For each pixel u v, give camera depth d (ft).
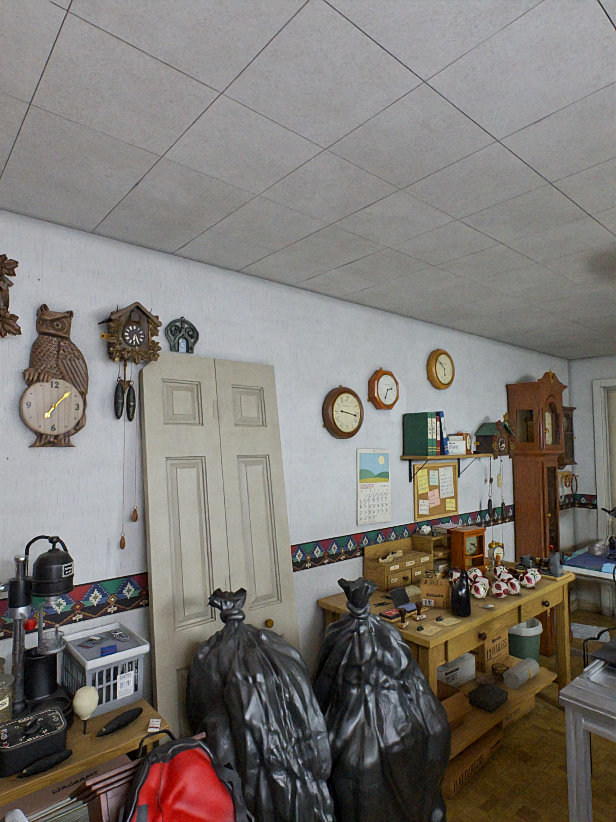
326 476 7.930
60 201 4.906
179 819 2.583
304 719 4.414
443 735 5.079
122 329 5.514
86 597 5.439
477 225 5.488
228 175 4.439
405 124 3.734
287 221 5.371
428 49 3.020
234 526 6.232
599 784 6.949
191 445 6.060
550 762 7.429
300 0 2.682
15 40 2.941
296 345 7.641
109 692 5.049
